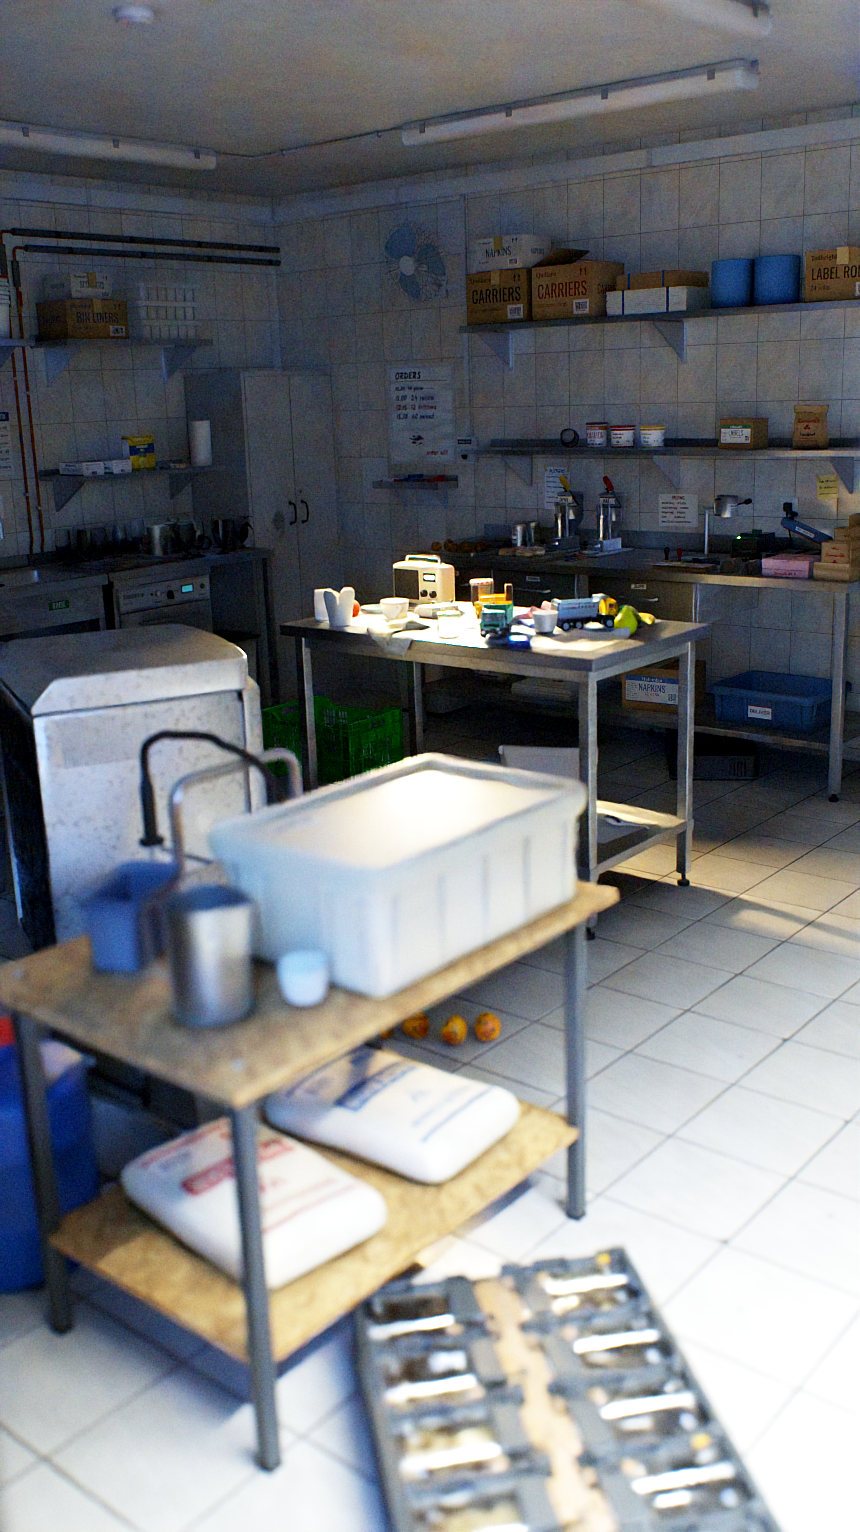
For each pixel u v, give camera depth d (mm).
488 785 2622
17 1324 2575
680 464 6421
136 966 2347
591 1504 1933
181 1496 2154
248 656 7284
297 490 7524
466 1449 2044
